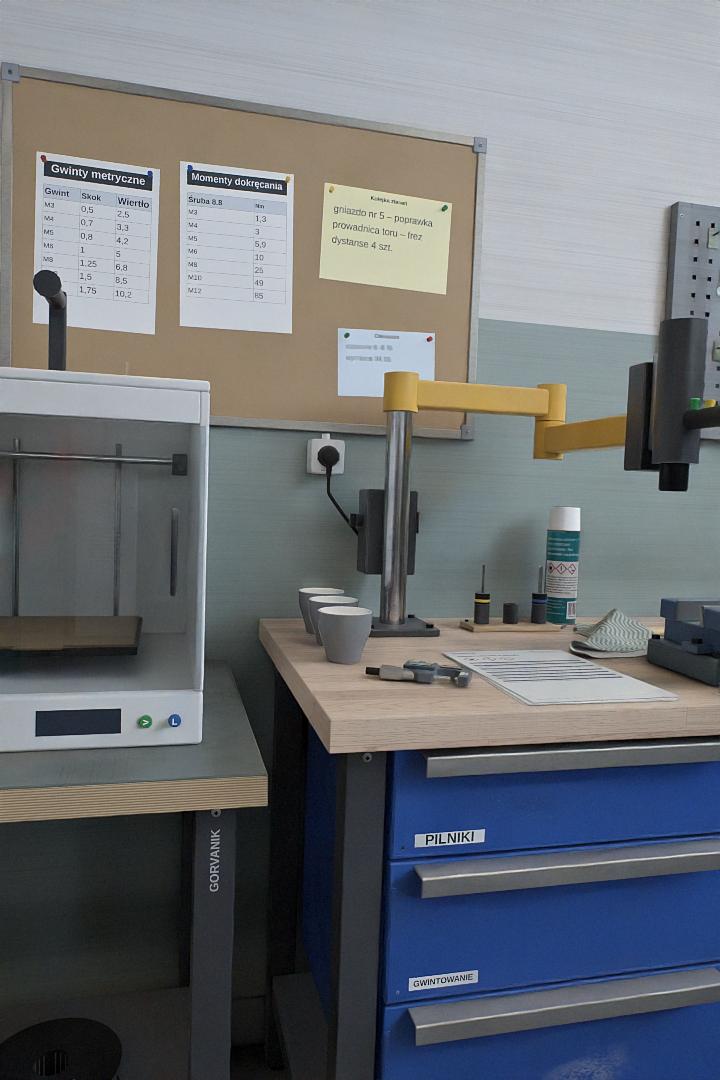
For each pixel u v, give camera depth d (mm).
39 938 1466
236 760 943
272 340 1479
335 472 1495
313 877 1368
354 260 1505
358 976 929
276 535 1520
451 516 1606
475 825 947
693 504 1745
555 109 1597
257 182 1451
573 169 1616
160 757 944
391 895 926
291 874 1484
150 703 974
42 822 1452
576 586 1572
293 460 1518
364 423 1535
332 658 1135
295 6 1457
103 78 1371
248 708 1532
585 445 1315
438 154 1532
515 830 961
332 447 1471
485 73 1555
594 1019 969
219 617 1505
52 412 922
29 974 1467
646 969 1021
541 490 1651
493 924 963
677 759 971
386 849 940
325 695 954
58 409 923
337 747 860
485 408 1424
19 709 937
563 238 1622
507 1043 980
